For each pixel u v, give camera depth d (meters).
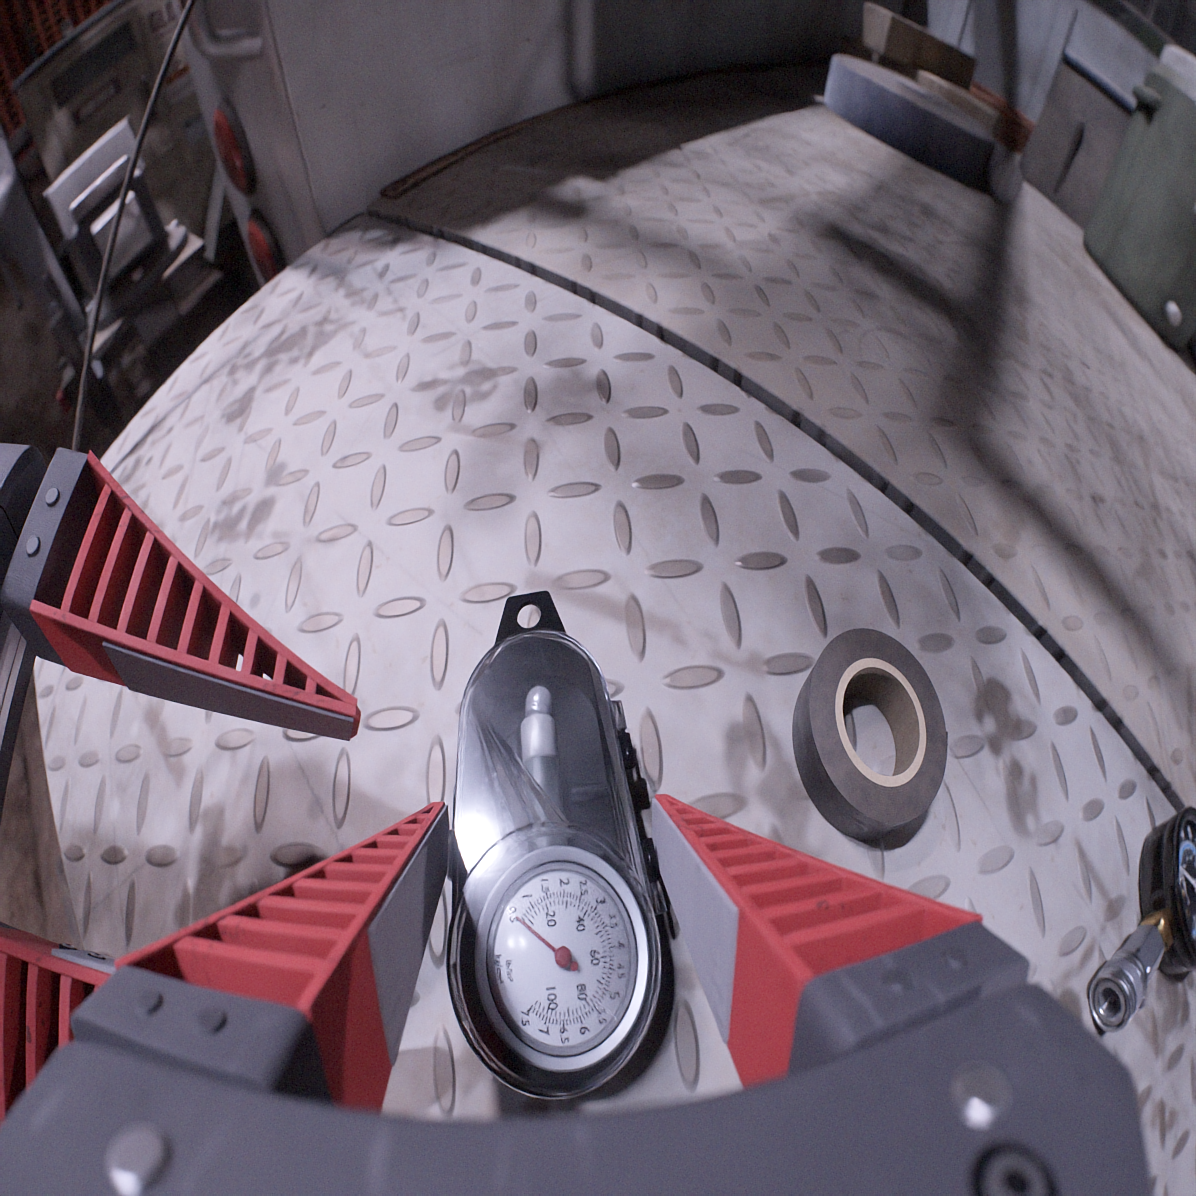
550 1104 0.136
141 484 0.237
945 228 0.424
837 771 0.159
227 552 0.213
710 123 0.484
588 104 0.505
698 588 0.208
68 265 1.193
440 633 0.197
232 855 0.158
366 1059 0.067
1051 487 0.256
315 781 0.172
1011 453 0.264
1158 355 0.446
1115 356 0.384
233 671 0.097
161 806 0.162
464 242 0.339
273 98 0.263
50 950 0.054
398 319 0.286
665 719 0.186
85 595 0.076
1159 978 0.138
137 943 0.138
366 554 0.211
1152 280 0.447
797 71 0.763
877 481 0.247
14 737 0.069
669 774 0.179
